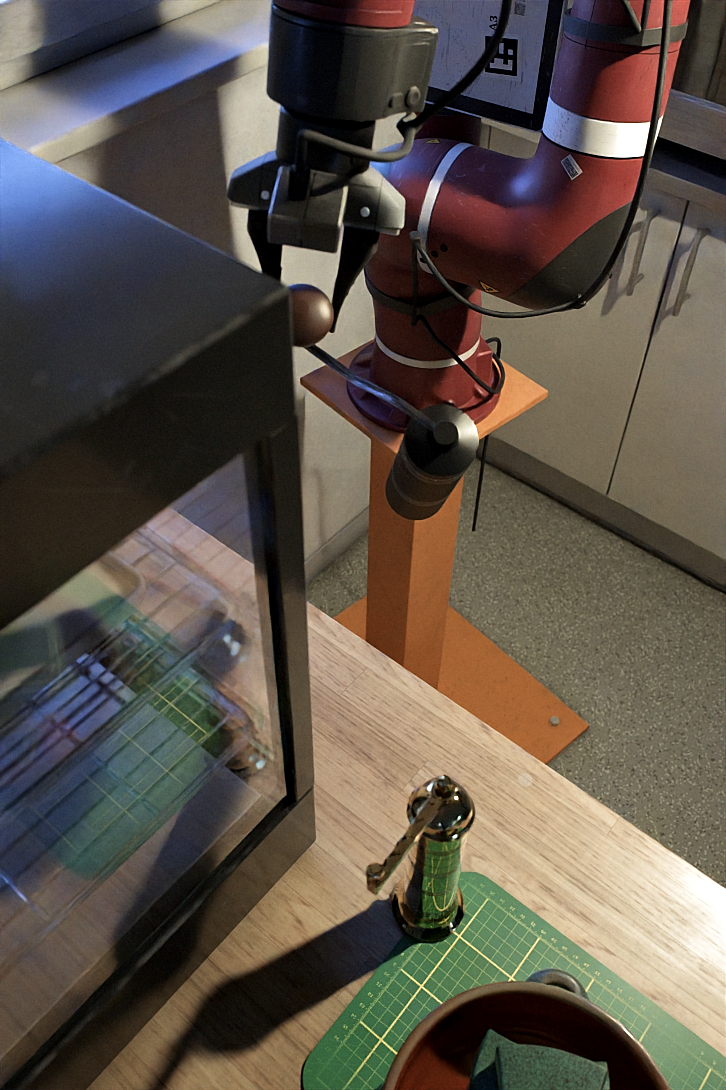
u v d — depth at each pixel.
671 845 1.827
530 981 0.719
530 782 0.901
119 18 1.278
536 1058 0.639
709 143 1.574
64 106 1.178
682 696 2.040
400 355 1.265
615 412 2.047
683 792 1.897
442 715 0.946
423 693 0.962
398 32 0.586
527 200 0.968
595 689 2.049
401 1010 0.769
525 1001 0.713
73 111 1.170
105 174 1.243
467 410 1.321
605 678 2.067
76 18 1.206
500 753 0.920
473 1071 0.660
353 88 0.589
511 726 1.974
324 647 0.997
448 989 0.780
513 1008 0.724
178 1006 0.771
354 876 0.841
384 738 0.929
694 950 0.804
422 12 1.000
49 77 1.229
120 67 1.250
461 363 1.224
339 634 1.008
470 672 2.057
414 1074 0.706
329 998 0.776
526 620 2.164
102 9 1.228
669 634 2.144
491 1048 0.669
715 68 1.574
